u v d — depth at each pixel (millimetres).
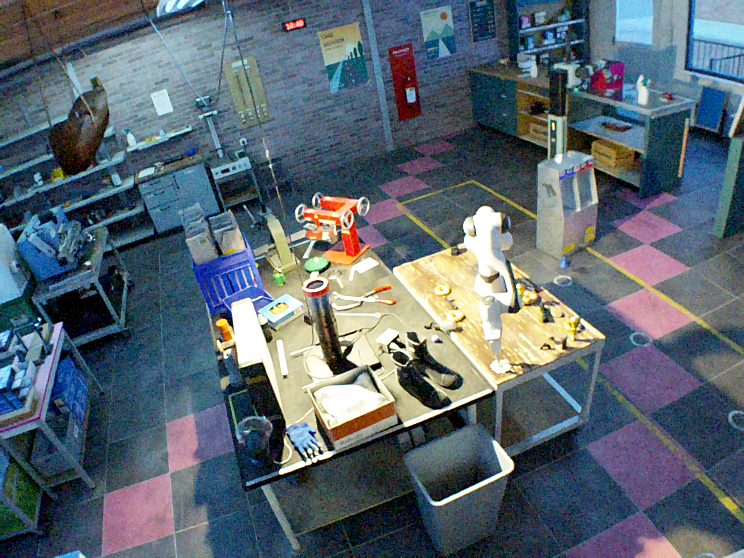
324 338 2507
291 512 2658
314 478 2806
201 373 4118
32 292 4540
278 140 6859
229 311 3148
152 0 2924
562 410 2727
